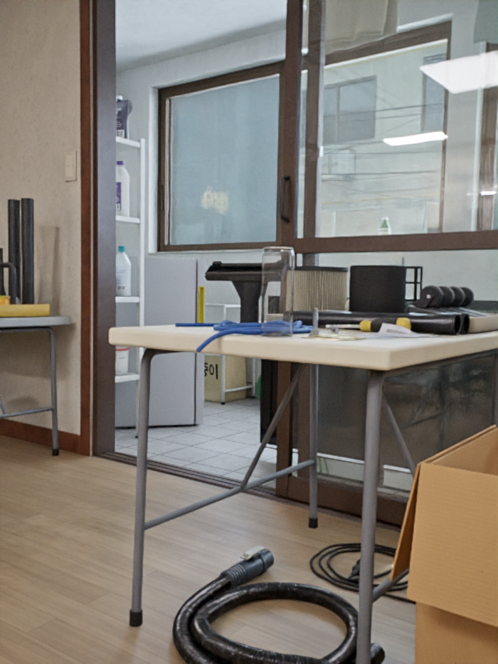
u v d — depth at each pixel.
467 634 0.958
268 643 1.319
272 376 2.718
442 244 1.850
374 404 1.050
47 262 2.857
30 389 2.967
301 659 1.142
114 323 2.771
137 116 4.831
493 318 1.454
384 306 1.508
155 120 4.809
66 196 2.763
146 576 1.612
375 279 1.506
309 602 1.493
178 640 1.269
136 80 4.821
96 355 2.709
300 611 1.451
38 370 2.927
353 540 1.867
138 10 3.834
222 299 4.429
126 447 2.905
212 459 2.720
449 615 0.973
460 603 0.919
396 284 1.513
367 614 1.062
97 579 1.592
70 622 1.390
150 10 3.829
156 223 4.871
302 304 1.757
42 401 2.918
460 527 0.935
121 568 1.655
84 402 2.739
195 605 1.405
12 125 2.961
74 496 2.214
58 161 2.784
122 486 2.332
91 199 2.677
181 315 3.292
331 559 1.733
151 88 4.762
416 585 0.958
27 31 2.867
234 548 1.793
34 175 2.884
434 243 1.864
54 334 2.699
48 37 2.786
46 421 2.907
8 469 2.528
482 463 1.226
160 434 3.168
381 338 1.171
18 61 2.914
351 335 1.245
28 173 2.909
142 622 1.386
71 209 2.748
